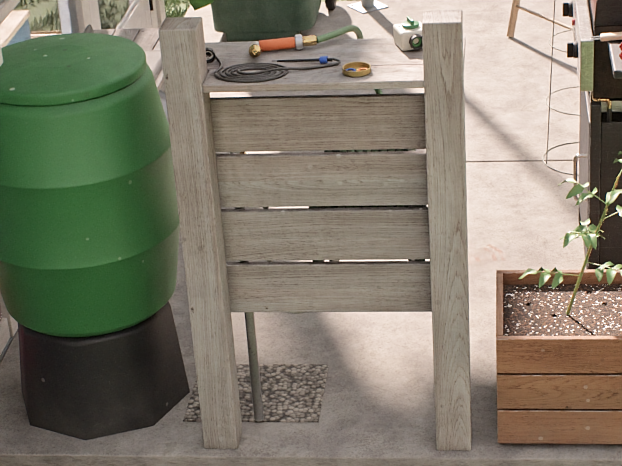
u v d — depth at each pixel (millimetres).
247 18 6952
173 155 3825
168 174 4119
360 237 3970
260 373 4511
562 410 4036
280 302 4078
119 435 4283
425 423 4239
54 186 3914
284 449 4173
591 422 4040
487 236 5192
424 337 4641
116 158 3946
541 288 4250
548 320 4097
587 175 4581
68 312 4098
